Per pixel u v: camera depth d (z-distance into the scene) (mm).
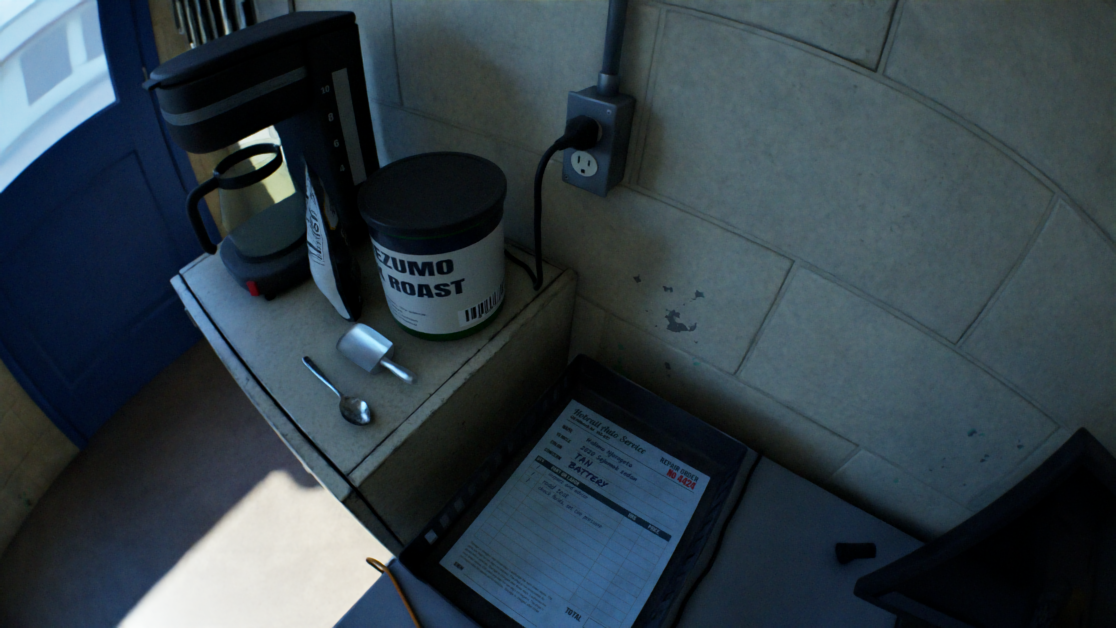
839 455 531
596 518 500
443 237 419
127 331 1207
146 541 943
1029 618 196
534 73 478
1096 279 202
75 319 975
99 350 1104
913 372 401
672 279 542
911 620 314
